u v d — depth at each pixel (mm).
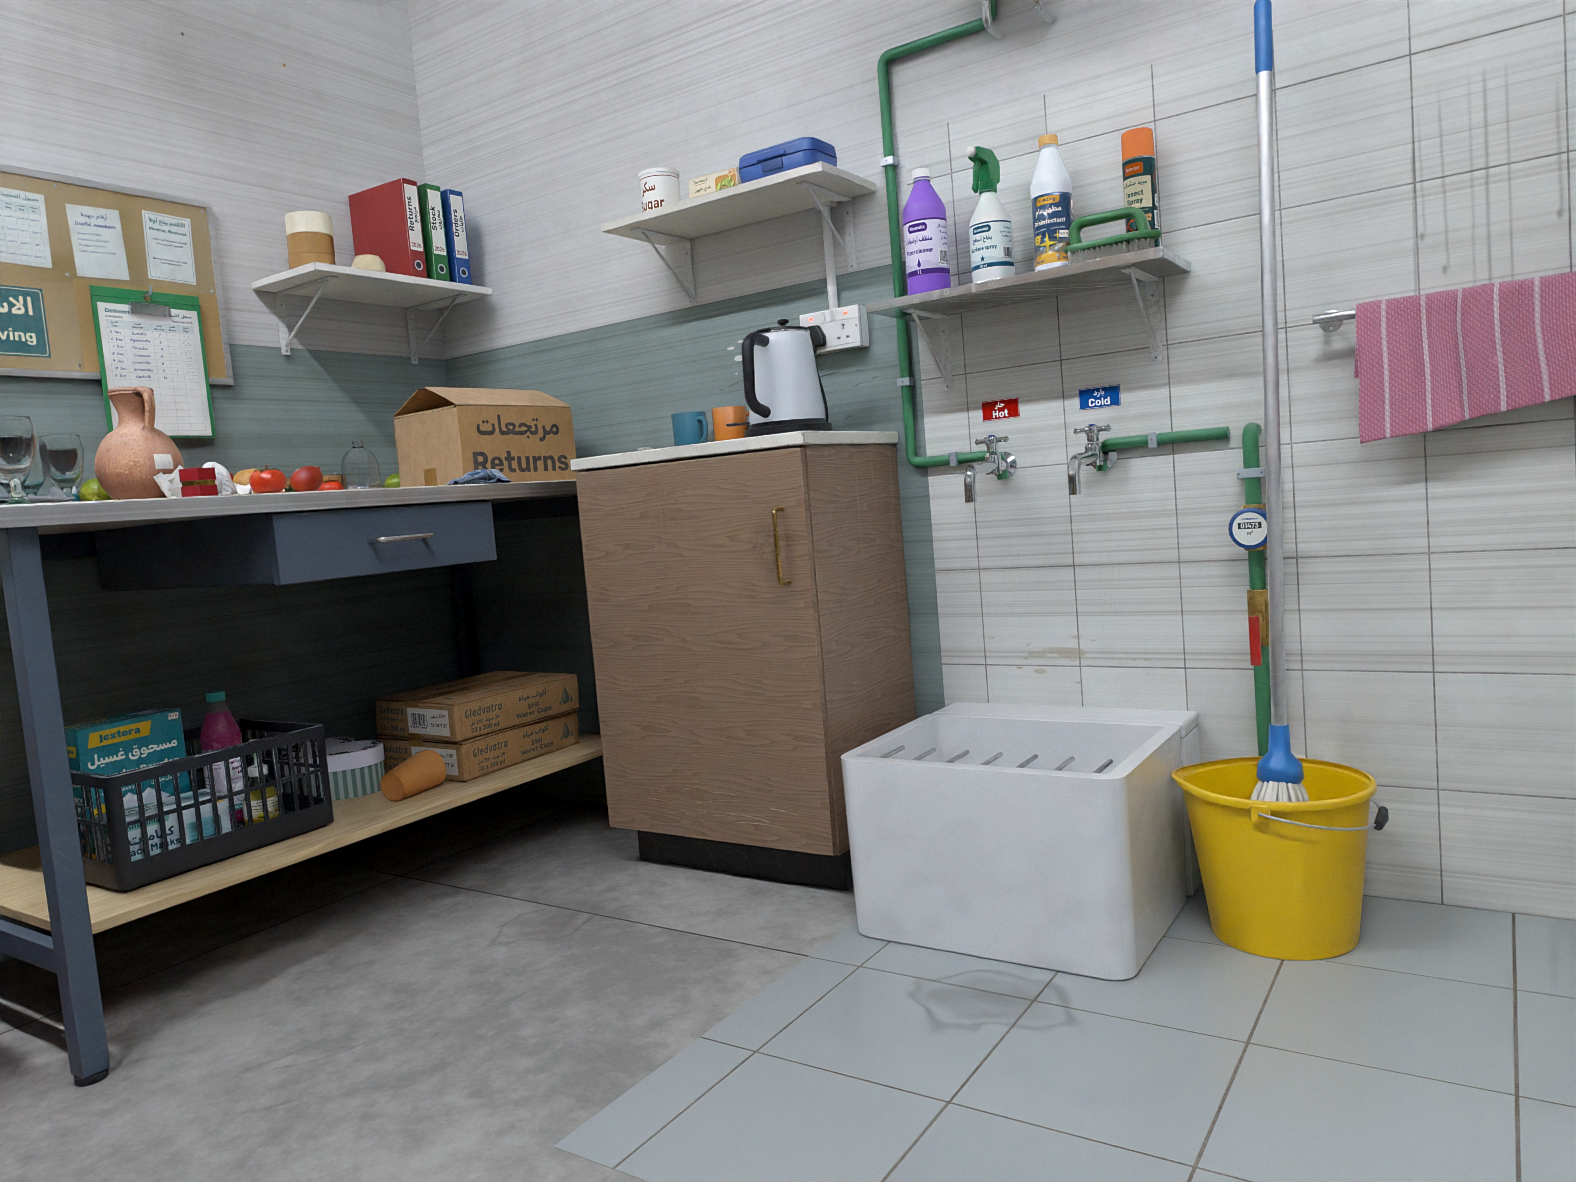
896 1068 1464
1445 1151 1198
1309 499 1882
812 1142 1313
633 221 2357
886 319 2295
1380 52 1753
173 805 1902
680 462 2158
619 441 2743
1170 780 1850
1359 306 1748
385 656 2881
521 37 2777
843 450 2127
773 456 2034
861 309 2298
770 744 2112
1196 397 1966
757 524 2072
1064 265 1875
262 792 1993
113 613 2323
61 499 1773
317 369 2738
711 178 2340
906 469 2307
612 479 2262
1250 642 1880
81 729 1914
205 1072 1615
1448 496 1768
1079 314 2066
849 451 2146
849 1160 1271
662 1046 1578
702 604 2167
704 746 2204
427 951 2005
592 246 2723
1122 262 1820
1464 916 1786
